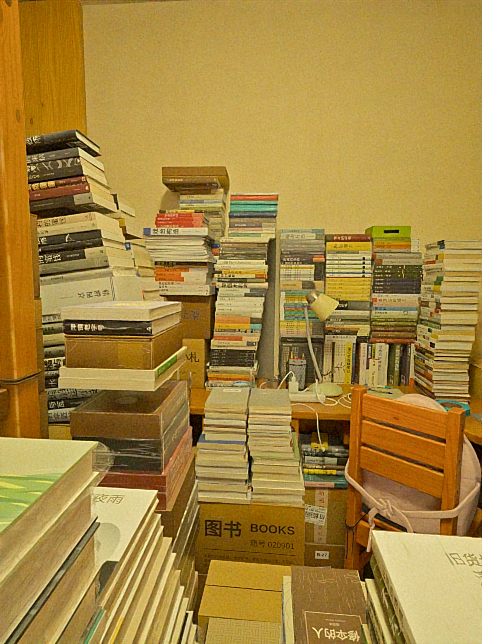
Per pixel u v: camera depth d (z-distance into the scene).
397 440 1.225
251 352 1.710
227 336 1.708
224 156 1.963
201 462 1.253
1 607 0.214
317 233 1.814
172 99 1.954
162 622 0.501
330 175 1.930
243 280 1.675
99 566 0.324
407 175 1.899
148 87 1.958
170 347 0.820
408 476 1.207
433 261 1.635
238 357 1.715
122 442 0.722
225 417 1.260
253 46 1.894
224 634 0.865
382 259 1.793
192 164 1.981
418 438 1.177
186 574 0.888
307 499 1.545
